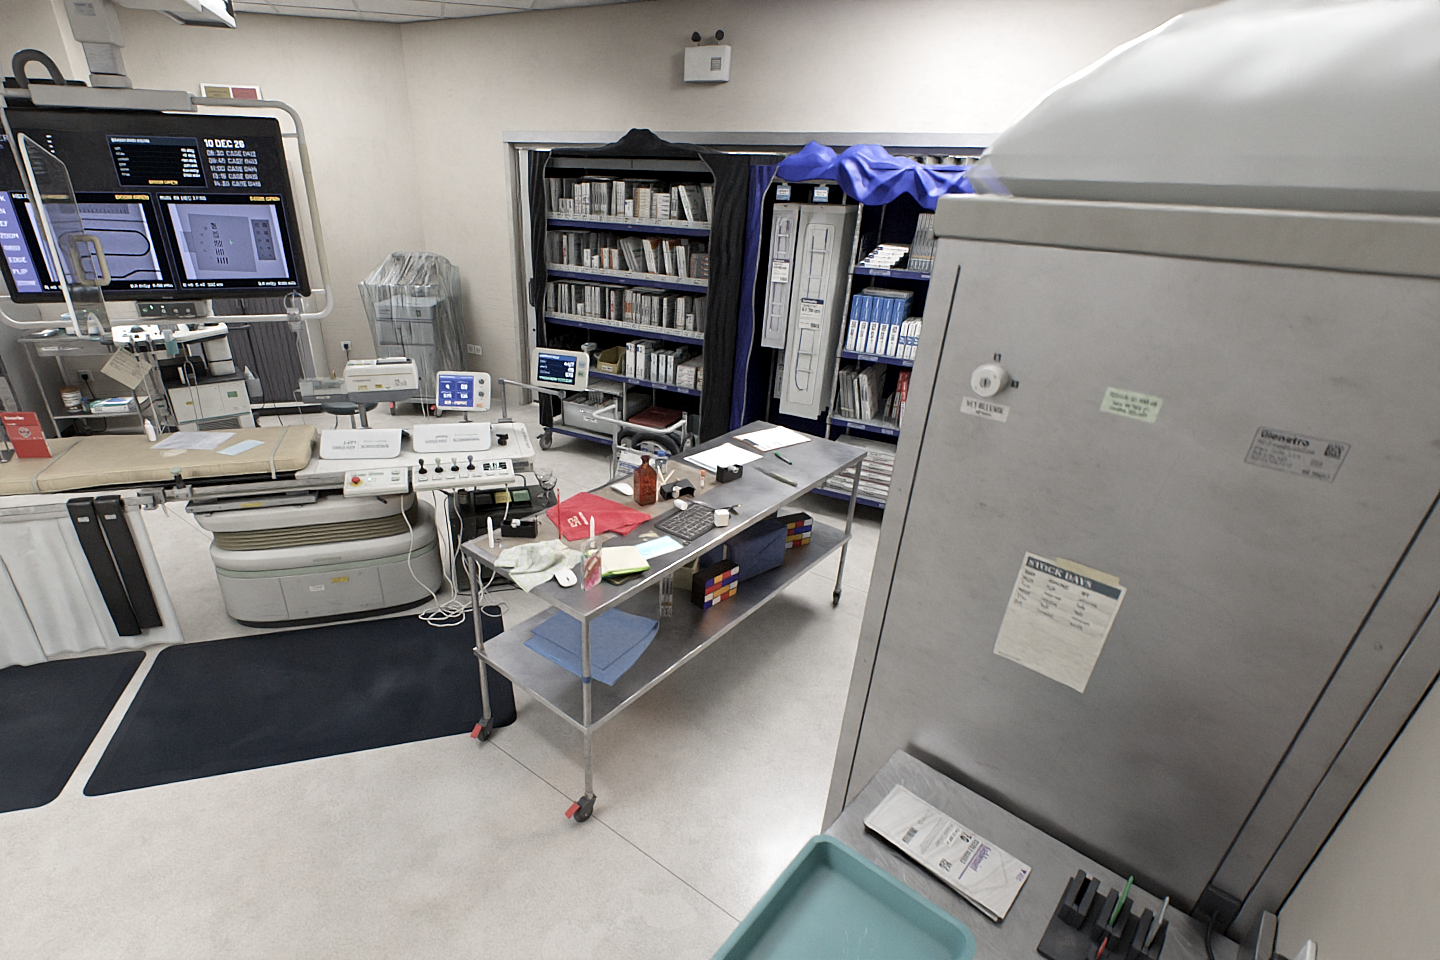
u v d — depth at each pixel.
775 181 3.936
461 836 2.335
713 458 3.105
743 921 1.059
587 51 4.918
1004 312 1.080
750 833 2.372
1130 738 1.142
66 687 2.920
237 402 5.025
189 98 3.208
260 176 3.412
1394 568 0.858
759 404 5.019
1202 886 1.134
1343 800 0.968
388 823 2.374
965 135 4.000
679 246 4.367
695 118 4.727
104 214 3.304
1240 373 0.905
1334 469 0.869
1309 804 0.998
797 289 4.153
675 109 4.770
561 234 4.845
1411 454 0.819
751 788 2.544
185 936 2.016
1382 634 0.885
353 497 3.219
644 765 2.630
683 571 2.914
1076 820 1.252
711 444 3.265
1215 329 0.909
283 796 2.464
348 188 5.978
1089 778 1.211
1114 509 1.056
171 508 4.436
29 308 5.041
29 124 3.093
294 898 2.127
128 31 5.172
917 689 1.405
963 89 3.941
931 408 1.207
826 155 3.740
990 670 1.280
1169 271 0.924
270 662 3.094
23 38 4.524
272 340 5.782
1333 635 0.920
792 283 4.243
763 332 4.349
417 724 2.776
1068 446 1.074
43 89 3.048
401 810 2.423
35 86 3.037
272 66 5.483
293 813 2.401
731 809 2.459
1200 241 0.889
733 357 4.415
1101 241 0.962
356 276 6.292
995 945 1.090
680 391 4.719
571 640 2.609
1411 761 0.832
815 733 2.800
